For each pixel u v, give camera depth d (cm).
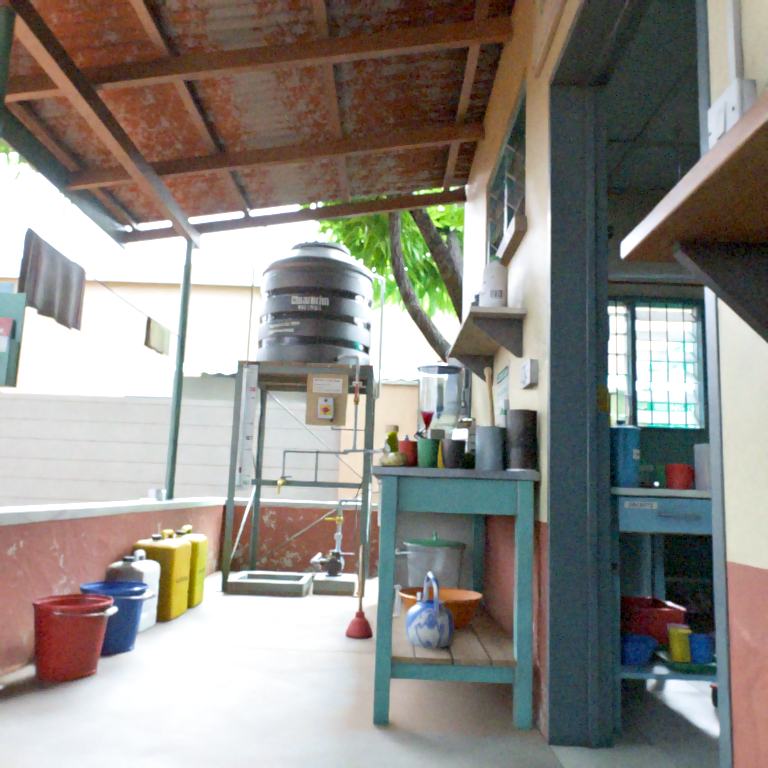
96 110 303.0
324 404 454.9
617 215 469.1
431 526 329.6
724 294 76.6
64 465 772.9
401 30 302.0
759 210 68.6
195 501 469.6
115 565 314.8
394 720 208.7
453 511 215.1
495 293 251.1
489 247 367.7
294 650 292.4
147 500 394.2
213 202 457.7
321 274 479.9
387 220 762.7
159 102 342.1
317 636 321.4
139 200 441.4
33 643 259.6
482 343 299.5
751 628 90.0
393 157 429.1
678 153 392.0
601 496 202.8
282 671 258.8
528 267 249.2
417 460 232.5
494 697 236.1
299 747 184.3
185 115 353.3
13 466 772.8
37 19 251.4
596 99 221.4
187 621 344.4
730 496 96.8
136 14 278.6
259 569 546.6
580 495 202.8
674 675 207.2
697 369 461.7
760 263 76.6
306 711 214.0
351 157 421.5
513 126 301.6
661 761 184.3
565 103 221.2
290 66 303.5
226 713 209.3
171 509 418.9
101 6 273.1
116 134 325.4
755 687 88.6
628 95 362.7
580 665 195.8
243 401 460.8
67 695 220.7
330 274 481.4
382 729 200.5
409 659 207.4
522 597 209.9
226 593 436.3
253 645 298.6
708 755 189.9
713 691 233.1
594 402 205.7
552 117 220.5
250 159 386.3
